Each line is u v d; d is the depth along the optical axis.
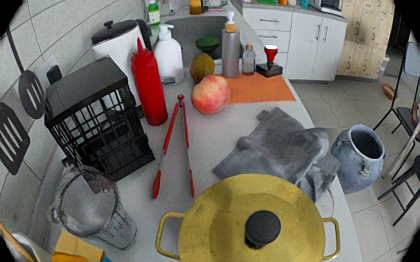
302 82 2.099
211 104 0.451
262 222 0.187
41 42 0.309
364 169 0.909
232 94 0.548
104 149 0.425
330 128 1.632
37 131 0.327
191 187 0.341
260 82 0.585
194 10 1.155
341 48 1.678
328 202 0.327
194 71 0.549
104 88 0.265
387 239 0.876
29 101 0.241
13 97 0.245
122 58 0.405
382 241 0.881
